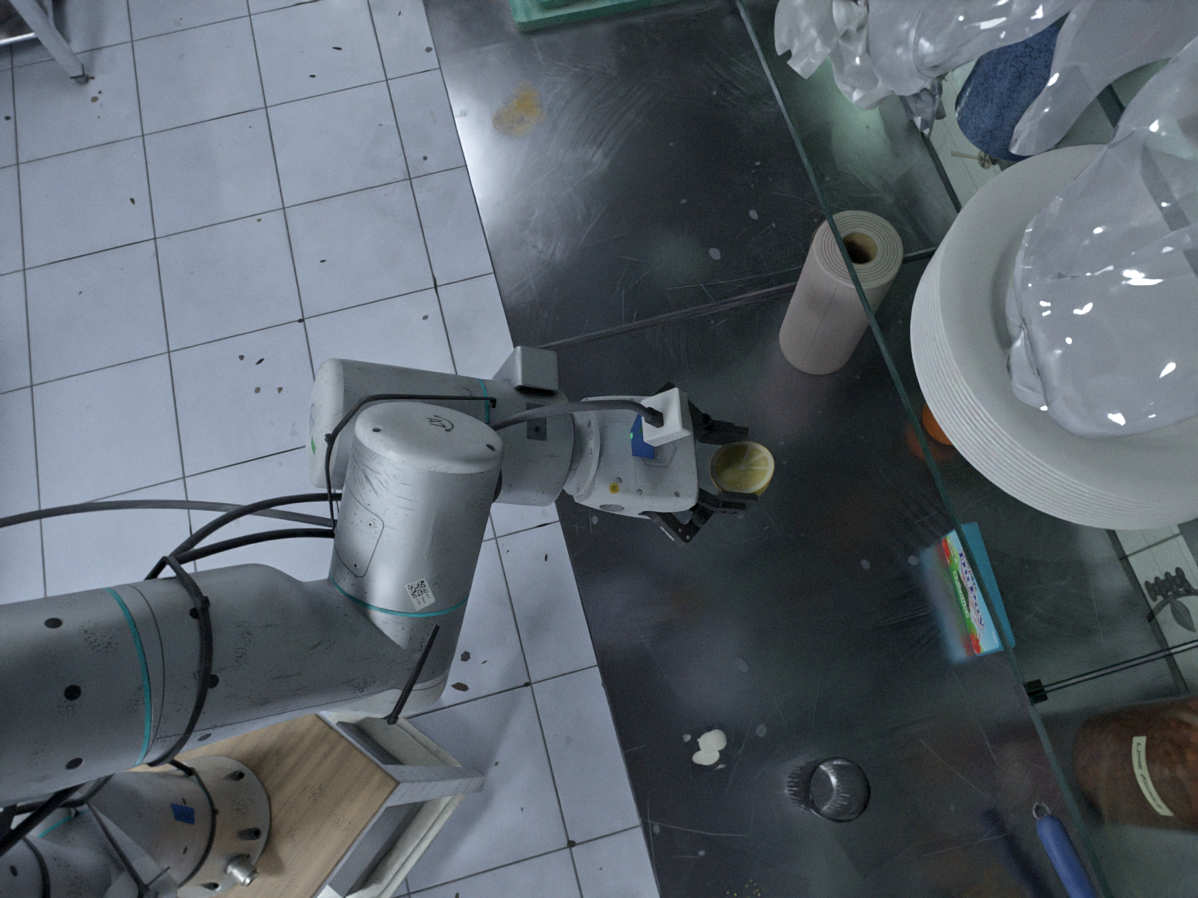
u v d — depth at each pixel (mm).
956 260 580
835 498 1168
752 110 1370
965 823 1038
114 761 483
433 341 2209
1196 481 531
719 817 1042
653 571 1138
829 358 1175
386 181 2364
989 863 1024
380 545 585
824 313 1076
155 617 500
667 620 1117
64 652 461
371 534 584
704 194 1321
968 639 1107
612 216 1310
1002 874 1020
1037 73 614
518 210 1314
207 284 2266
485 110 1373
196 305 2246
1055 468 532
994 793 1049
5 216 2336
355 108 2442
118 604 497
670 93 1382
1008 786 1051
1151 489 529
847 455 1187
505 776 1878
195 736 514
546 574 2018
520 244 1295
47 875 613
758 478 822
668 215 1310
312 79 2475
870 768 1059
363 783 1099
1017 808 1043
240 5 2564
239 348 2206
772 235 1298
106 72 2488
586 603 1125
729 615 1119
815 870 1023
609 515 1162
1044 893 1013
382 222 2322
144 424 2142
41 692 447
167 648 494
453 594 618
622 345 1241
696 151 1346
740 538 1151
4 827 530
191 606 517
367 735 1752
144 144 2409
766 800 1048
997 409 546
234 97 2457
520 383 708
